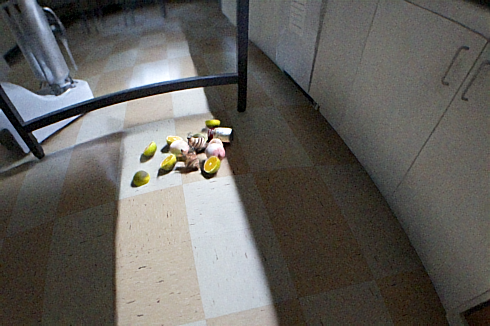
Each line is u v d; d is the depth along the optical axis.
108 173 1.020
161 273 0.826
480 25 0.314
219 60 1.605
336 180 1.035
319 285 0.830
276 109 1.265
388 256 0.890
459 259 0.621
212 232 0.895
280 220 0.928
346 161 1.096
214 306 0.788
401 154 0.730
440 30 0.402
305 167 1.057
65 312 0.757
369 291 0.829
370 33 0.614
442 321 0.796
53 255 0.843
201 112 1.230
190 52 1.705
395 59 0.578
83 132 1.174
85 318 0.753
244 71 1.013
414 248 0.914
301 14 0.890
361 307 0.805
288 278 0.835
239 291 0.811
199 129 1.156
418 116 0.599
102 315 0.761
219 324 0.767
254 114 1.231
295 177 1.026
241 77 1.041
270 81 1.438
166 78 1.450
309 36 0.924
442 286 0.711
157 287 0.806
